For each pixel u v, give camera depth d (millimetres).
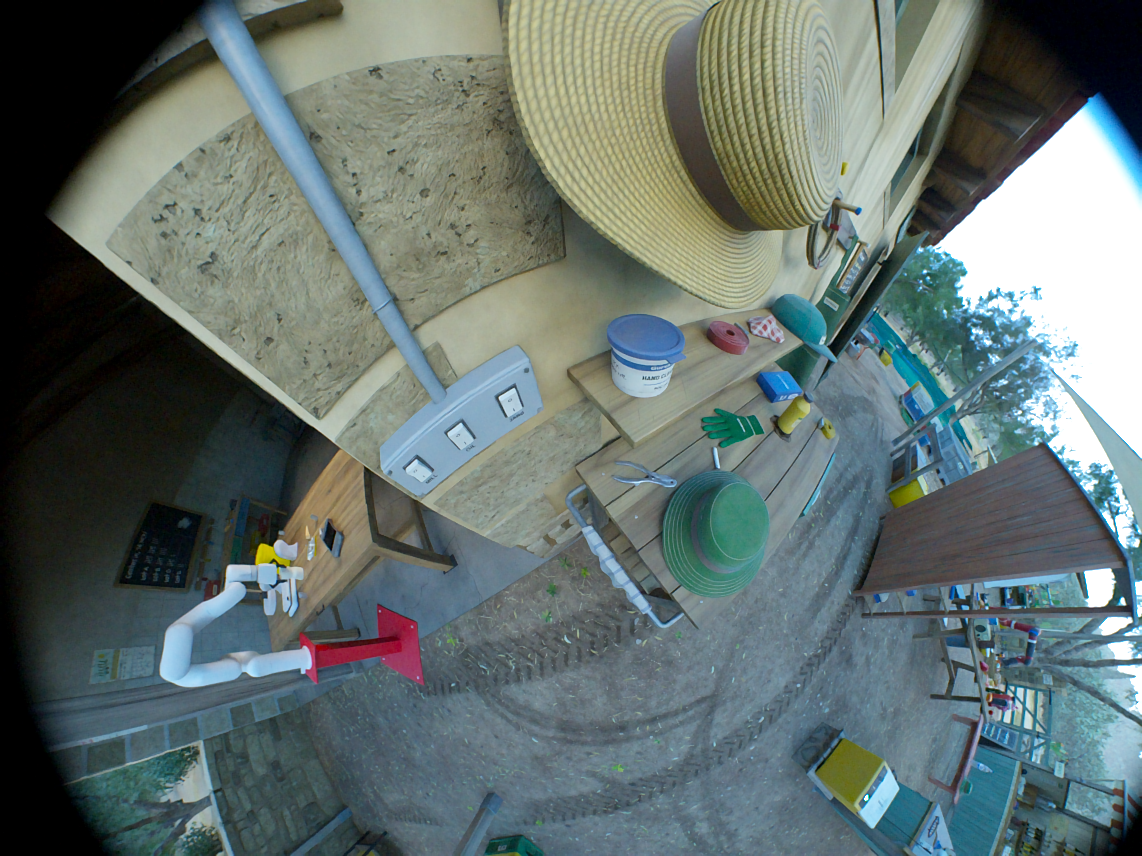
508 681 1064
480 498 485
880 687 690
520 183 85
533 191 98
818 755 484
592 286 262
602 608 1278
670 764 789
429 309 150
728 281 174
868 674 805
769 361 409
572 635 1213
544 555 1309
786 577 1304
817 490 658
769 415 721
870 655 886
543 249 169
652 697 1048
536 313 255
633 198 89
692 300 382
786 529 575
